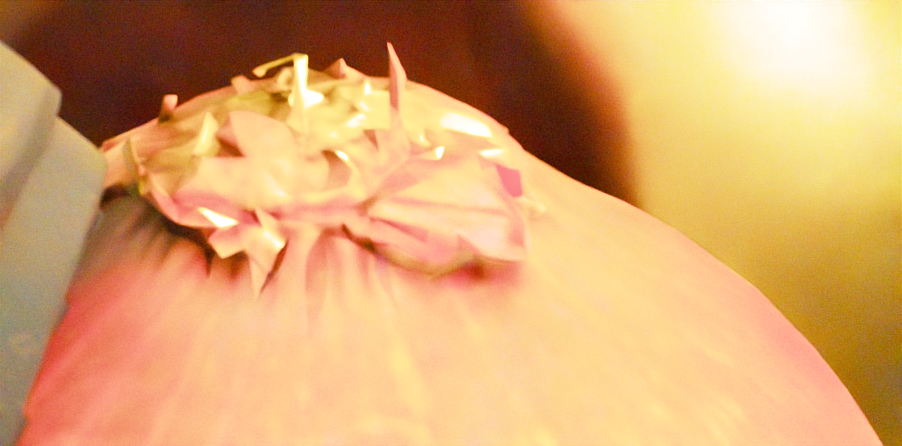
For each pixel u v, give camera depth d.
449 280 0.093
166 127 0.100
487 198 0.095
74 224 0.074
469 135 0.099
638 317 0.098
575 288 0.097
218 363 0.090
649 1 0.136
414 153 0.096
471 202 0.094
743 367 0.101
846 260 0.152
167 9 0.129
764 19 0.139
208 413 0.089
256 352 0.090
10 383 0.063
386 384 0.090
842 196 0.148
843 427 0.105
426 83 0.136
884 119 0.145
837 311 0.154
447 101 0.103
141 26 0.130
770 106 0.143
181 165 0.096
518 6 0.134
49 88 0.081
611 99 0.140
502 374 0.092
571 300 0.096
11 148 0.074
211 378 0.090
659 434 0.093
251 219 0.092
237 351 0.090
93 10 0.128
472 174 0.096
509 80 0.137
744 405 0.099
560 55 0.137
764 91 0.142
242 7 0.130
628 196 0.144
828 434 0.103
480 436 0.089
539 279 0.096
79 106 0.132
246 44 0.132
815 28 0.140
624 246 0.104
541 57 0.137
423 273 0.093
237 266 0.093
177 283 0.093
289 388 0.089
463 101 0.137
